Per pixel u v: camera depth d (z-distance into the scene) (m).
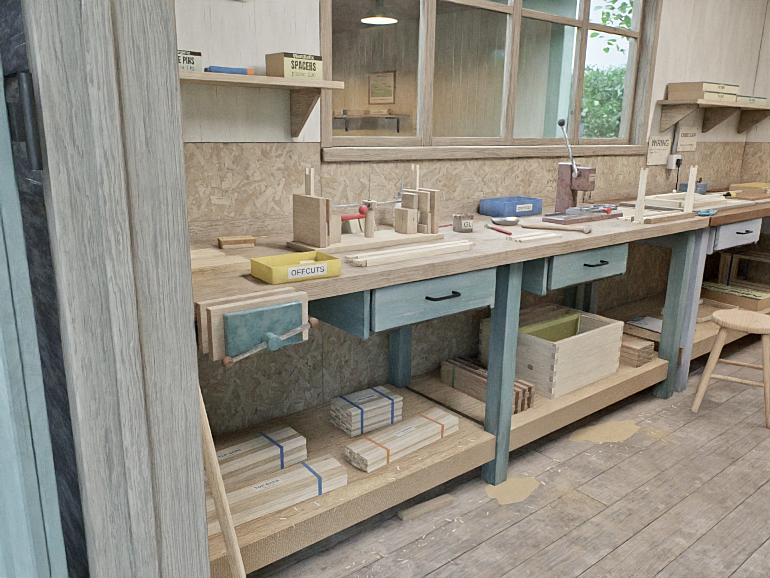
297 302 1.428
